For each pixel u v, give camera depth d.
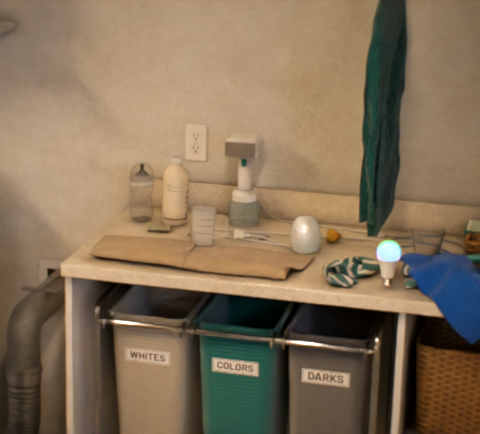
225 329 3.706
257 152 3.882
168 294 4.091
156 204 4.150
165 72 4.045
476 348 3.910
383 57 3.401
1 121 4.217
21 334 3.977
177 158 3.926
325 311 3.983
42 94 4.160
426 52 3.840
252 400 3.755
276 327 3.683
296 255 3.708
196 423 4.017
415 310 3.402
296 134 3.998
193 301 4.077
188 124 4.067
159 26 4.010
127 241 3.789
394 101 3.697
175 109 4.068
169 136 4.096
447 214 3.936
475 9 3.775
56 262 4.301
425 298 3.416
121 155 4.151
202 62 4.008
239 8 3.937
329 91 3.939
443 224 3.947
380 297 3.417
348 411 3.694
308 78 3.943
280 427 3.955
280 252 3.726
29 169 4.238
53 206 4.254
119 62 4.071
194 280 3.526
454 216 3.933
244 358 3.720
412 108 3.893
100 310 3.755
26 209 4.279
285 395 3.965
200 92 4.035
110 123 4.131
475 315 3.349
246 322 4.051
